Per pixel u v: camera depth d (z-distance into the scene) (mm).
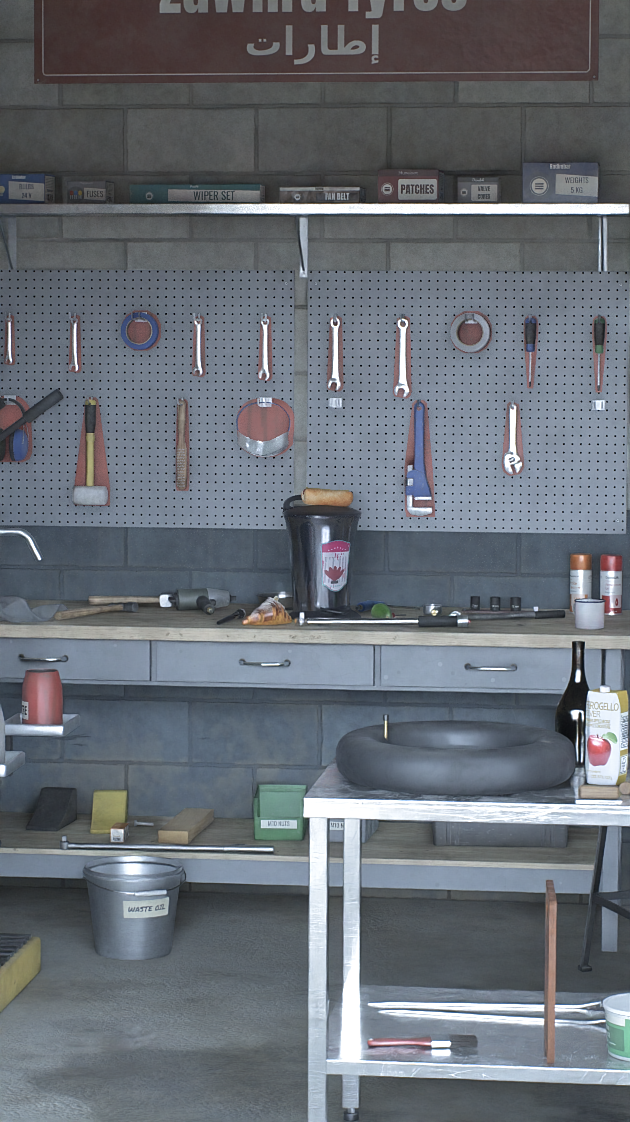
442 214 8231
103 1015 7194
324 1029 5635
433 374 8461
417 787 5602
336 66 8437
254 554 8601
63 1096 6450
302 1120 6267
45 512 8647
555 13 8343
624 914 7473
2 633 8019
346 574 8173
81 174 8567
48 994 7412
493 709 8550
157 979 7584
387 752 5641
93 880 7812
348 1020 5954
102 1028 7063
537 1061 5634
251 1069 6688
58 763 8735
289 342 8507
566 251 8403
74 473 8625
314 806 5586
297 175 8484
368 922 8305
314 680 7974
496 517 8474
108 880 7764
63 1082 6567
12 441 8558
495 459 8459
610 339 8385
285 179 8490
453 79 8397
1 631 8019
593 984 7549
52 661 8023
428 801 5557
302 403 8542
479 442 8461
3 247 8616
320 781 5781
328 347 8493
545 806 5528
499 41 8370
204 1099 6431
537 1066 5596
